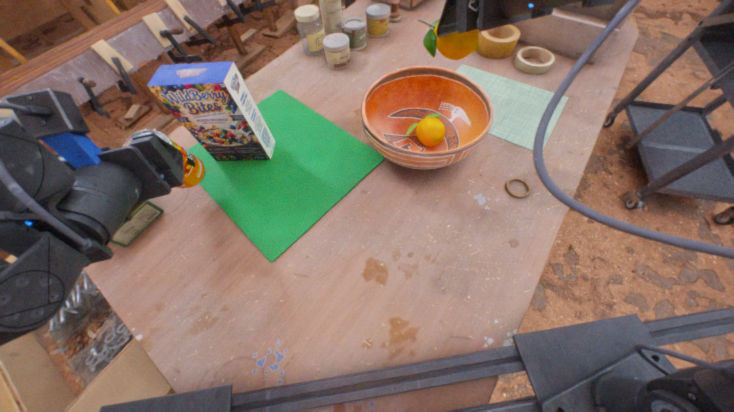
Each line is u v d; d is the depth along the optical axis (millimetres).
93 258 253
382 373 341
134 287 454
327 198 516
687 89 1649
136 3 1748
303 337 397
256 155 563
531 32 704
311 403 330
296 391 338
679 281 1090
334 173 546
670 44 1890
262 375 375
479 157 546
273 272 451
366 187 527
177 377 381
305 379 369
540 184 503
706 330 340
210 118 469
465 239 458
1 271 177
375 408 347
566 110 597
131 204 291
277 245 473
